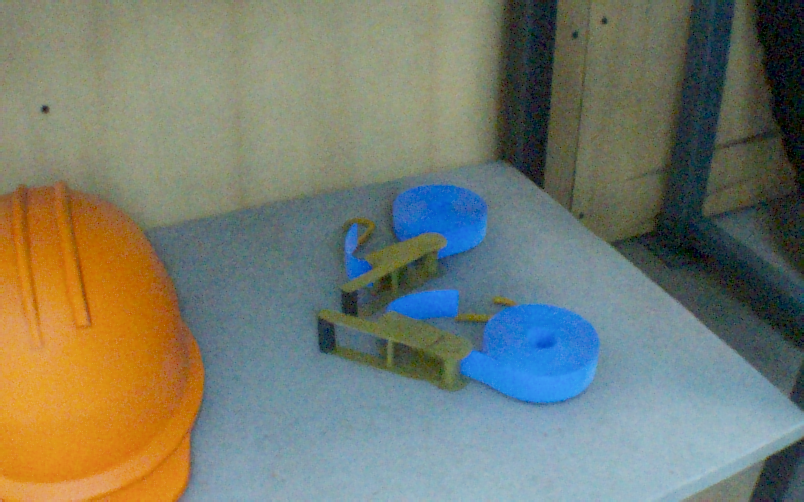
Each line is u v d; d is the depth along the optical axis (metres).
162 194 0.820
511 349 0.591
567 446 0.544
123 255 0.516
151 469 0.507
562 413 0.573
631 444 0.543
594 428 0.558
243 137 0.828
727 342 0.926
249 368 0.617
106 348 0.478
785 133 0.959
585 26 0.930
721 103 1.082
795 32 0.891
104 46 0.724
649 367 0.614
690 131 1.003
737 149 1.139
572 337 0.604
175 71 0.766
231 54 0.781
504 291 0.706
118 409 0.484
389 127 0.891
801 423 0.550
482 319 0.665
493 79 0.914
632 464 0.526
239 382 0.603
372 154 0.898
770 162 1.187
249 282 0.717
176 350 0.545
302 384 0.602
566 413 0.573
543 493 0.507
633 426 0.558
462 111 0.918
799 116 0.920
